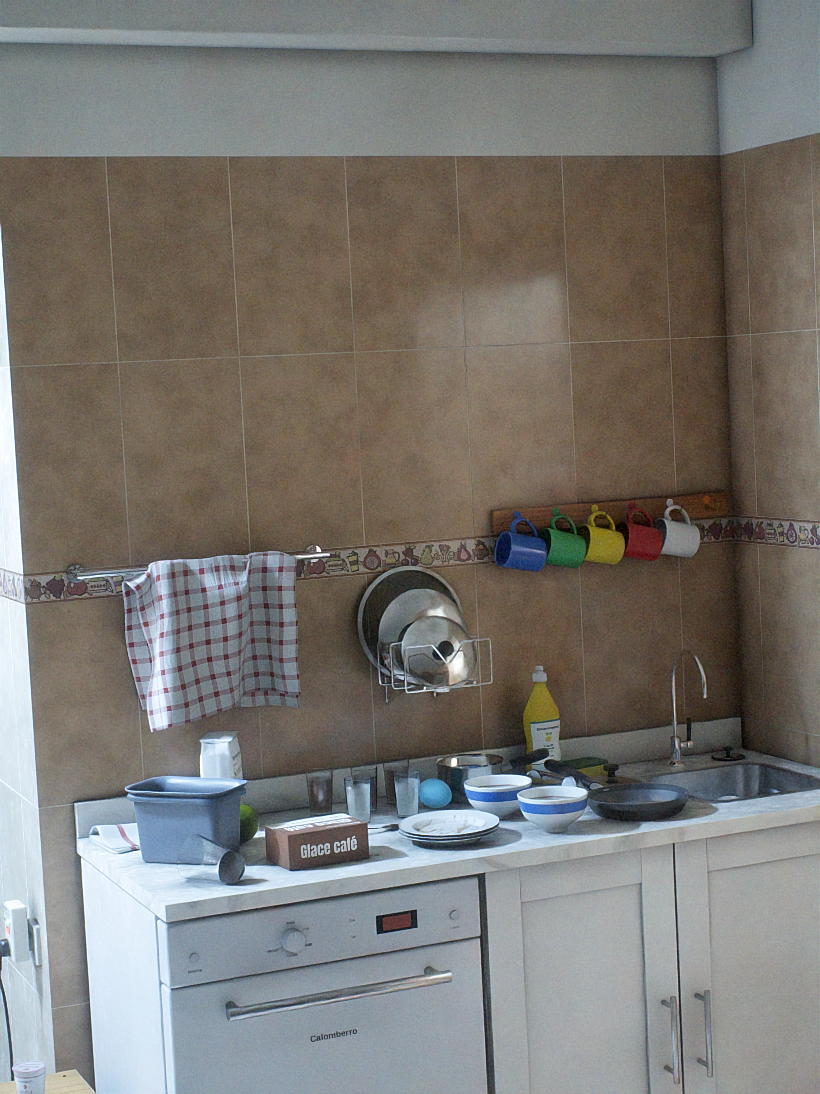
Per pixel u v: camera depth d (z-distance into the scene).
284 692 4.065
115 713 3.998
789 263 4.268
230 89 4.024
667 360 4.456
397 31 3.999
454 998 3.672
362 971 3.596
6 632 4.093
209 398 4.041
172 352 4.005
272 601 4.040
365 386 4.173
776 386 4.348
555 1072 3.777
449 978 3.598
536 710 4.267
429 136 4.201
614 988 3.818
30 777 3.990
